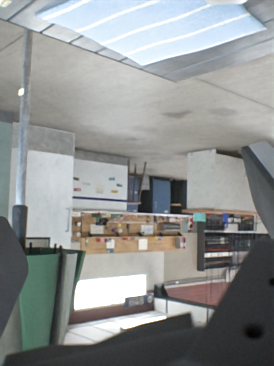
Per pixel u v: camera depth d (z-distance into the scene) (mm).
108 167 6617
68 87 3331
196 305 9162
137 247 9818
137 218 9863
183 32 808
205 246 11258
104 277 9124
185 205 10178
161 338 59
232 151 6052
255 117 4119
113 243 9334
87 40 862
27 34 1162
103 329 8189
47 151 4717
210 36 820
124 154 6545
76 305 8701
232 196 6117
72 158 4929
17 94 3548
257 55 918
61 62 2809
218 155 5934
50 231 4692
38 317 992
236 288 54
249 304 51
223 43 849
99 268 9063
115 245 9371
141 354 57
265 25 779
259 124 4400
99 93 3467
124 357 58
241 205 6263
